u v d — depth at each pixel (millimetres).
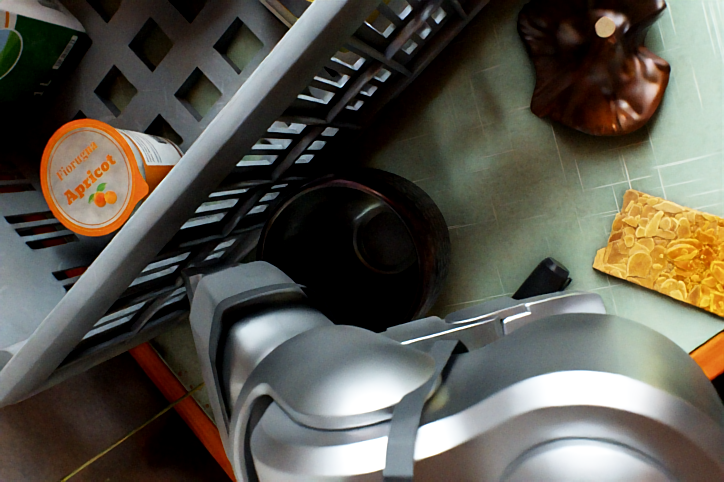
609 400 106
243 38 404
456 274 382
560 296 216
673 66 334
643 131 342
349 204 386
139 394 494
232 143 235
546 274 349
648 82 329
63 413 430
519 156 363
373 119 366
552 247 363
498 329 204
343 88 303
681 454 103
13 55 385
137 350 459
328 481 118
